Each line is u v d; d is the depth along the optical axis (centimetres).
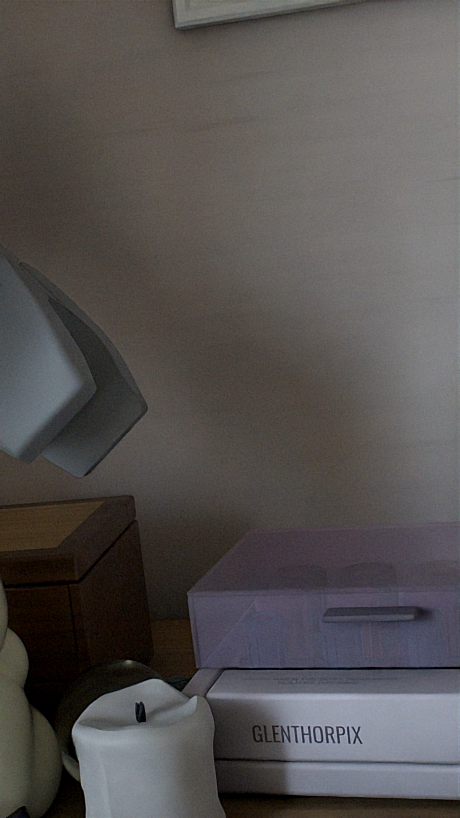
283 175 91.9
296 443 94.9
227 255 93.8
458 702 60.0
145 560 99.2
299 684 63.8
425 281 90.8
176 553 98.5
